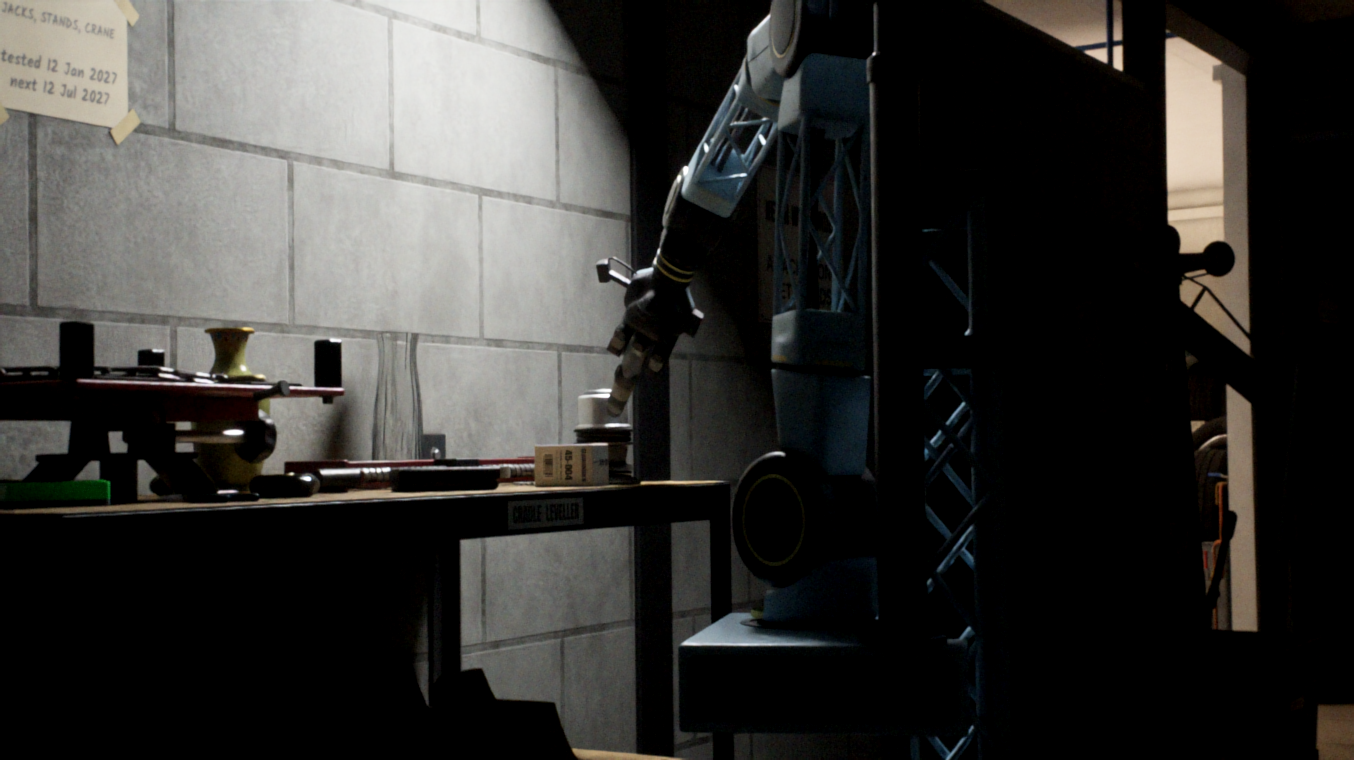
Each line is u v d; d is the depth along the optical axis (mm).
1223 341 4801
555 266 3233
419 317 2912
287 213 2667
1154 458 6120
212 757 2332
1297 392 3987
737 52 3808
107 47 2396
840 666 1829
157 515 1733
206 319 2528
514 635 3104
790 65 2057
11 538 2237
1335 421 8088
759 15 3893
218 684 2531
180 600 2476
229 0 2583
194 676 2494
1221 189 12479
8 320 2257
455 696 2653
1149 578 4691
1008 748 1868
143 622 2422
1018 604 5061
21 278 2274
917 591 1829
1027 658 5105
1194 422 11888
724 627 2025
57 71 2328
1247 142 7756
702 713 1853
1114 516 4948
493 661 3053
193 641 2494
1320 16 7579
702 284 3664
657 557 3476
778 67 2088
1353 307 8502
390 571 2838
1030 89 5240
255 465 2364
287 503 1887
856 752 4191
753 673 1845
